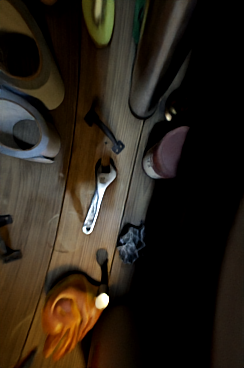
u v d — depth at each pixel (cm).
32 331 30.9
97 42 23.1
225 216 19.9
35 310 30.7
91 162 27.4
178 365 26.5
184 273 26.0
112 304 32.7
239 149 20.5
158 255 32.6
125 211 29.9
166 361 29.7
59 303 26.0
